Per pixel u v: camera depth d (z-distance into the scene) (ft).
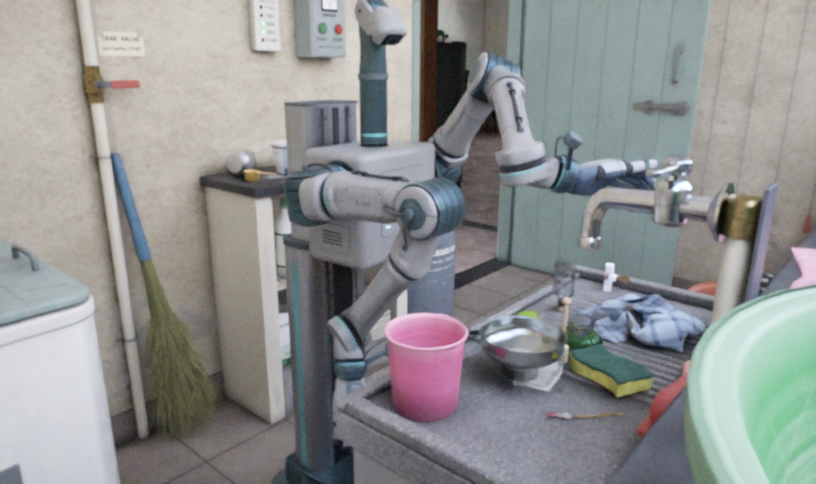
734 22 8.823
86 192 5.489
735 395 0.576
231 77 6.389
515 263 11.712
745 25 8.739
